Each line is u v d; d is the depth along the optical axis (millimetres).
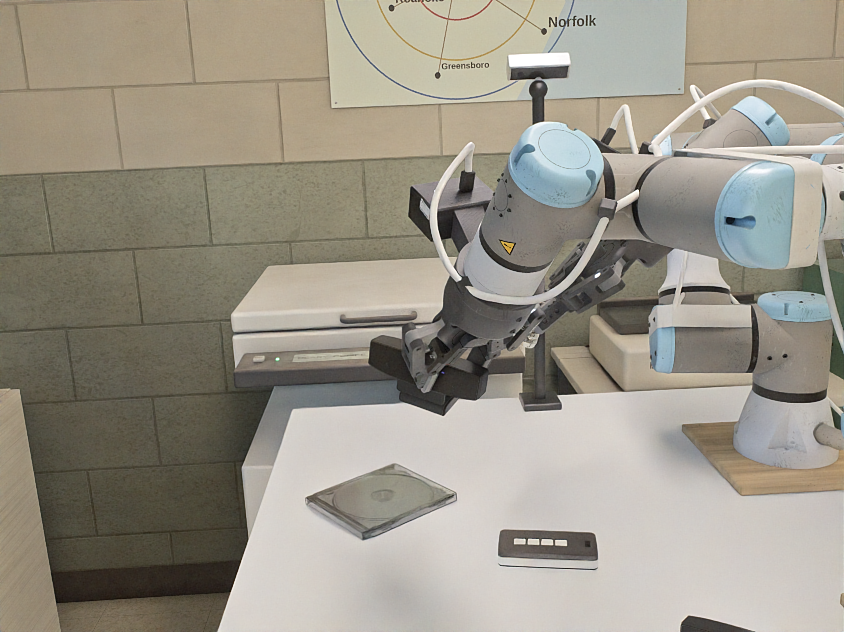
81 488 2245
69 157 2030
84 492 2249
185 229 2087
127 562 2307
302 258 2120
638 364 1770
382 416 1277
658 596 780
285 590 816
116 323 2138
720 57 2049
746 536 881
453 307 660
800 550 850
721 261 2178
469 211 678
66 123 2009
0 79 1977
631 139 774
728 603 765
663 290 1049
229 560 2321
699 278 1023
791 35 2044
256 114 2027
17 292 2105
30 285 2102
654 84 2052
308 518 961
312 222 2099
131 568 2308
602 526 915
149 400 2193
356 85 2016
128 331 2144
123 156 2035
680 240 525
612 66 2036
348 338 1589
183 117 2020
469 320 653
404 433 1206
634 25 2014
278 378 1477
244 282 2128
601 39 2019
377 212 2101
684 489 994
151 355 2163
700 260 1034
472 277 632
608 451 1113
